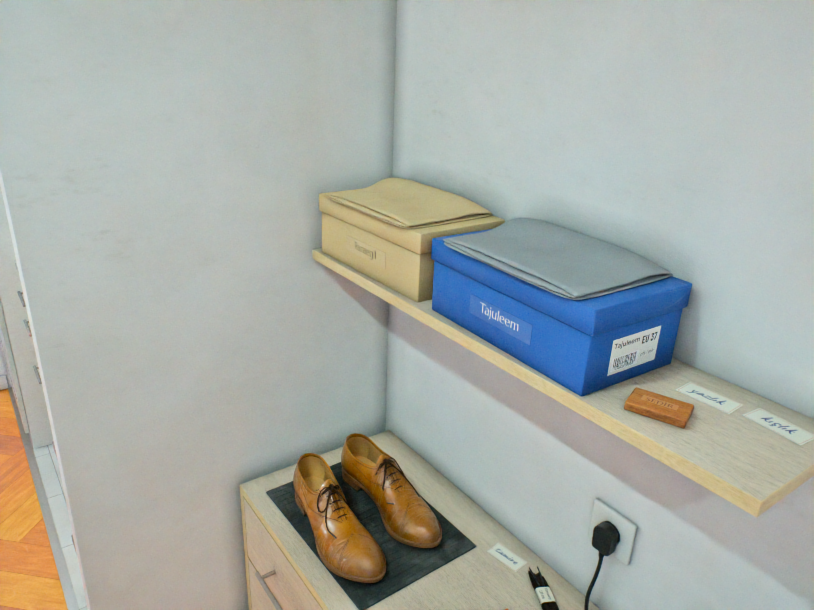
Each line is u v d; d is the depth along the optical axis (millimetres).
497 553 1236
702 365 873
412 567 1190
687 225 851
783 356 782
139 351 1187
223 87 1118
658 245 892
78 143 1016
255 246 1254
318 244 1338
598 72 917
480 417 1301
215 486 1387
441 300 1007
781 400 795
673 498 955
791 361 776
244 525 1428
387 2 1249
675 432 726
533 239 950
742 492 633
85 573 1273
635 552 1036
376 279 1149
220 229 1201
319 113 1241
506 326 886
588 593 1099
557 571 1201
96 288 1105
